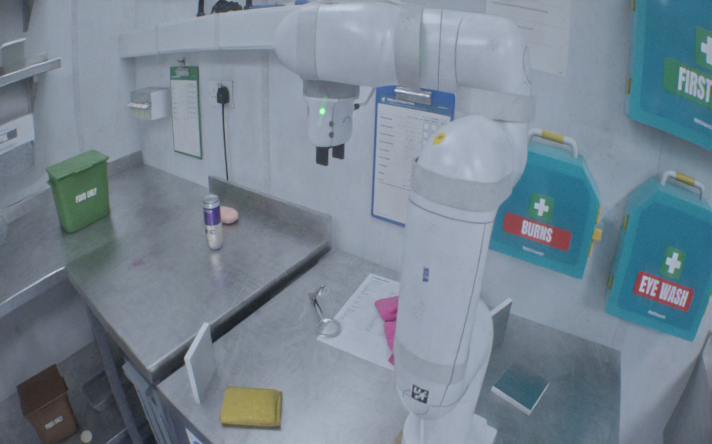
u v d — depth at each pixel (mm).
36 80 1094
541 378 751
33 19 1165
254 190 1382
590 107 757
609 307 757
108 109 1669
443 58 375
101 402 1364
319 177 1258
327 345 873
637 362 814
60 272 1014
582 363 791
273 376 783
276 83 1251
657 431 797
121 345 797
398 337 388
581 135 788
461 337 345
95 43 1504
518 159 363
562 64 767
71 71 1429
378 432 673
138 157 1875
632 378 830
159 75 1630
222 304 931
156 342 791
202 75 1451
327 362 827
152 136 1792
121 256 1084
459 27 364
